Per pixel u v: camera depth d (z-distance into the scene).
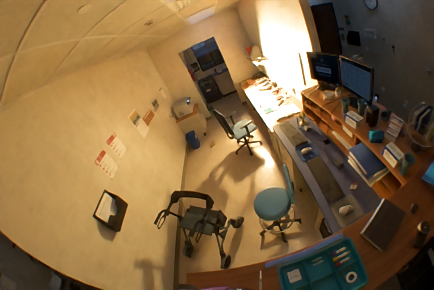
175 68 3.848
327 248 0.445
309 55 1.394
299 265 0.474
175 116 3.968
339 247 0.445
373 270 0.281
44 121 0.823
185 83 4.102
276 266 0.515
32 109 0.706
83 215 0.938
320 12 2.902
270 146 2.887
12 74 0.323
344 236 0.469
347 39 2.267
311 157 1.281
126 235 1.279
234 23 3.327
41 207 0.592
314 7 2.738
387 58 1.541
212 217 1.631
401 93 1.512
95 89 1.578
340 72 1.153
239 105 4.701
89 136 1.332
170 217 2.153
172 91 4.187
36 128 0.731
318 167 1.153
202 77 5.578
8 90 0.362
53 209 0.688
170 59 3.702
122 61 2.334
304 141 1.438
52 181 0.773
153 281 1.211
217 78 5.259
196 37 3.461
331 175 1.036
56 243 0.573
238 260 1.566
